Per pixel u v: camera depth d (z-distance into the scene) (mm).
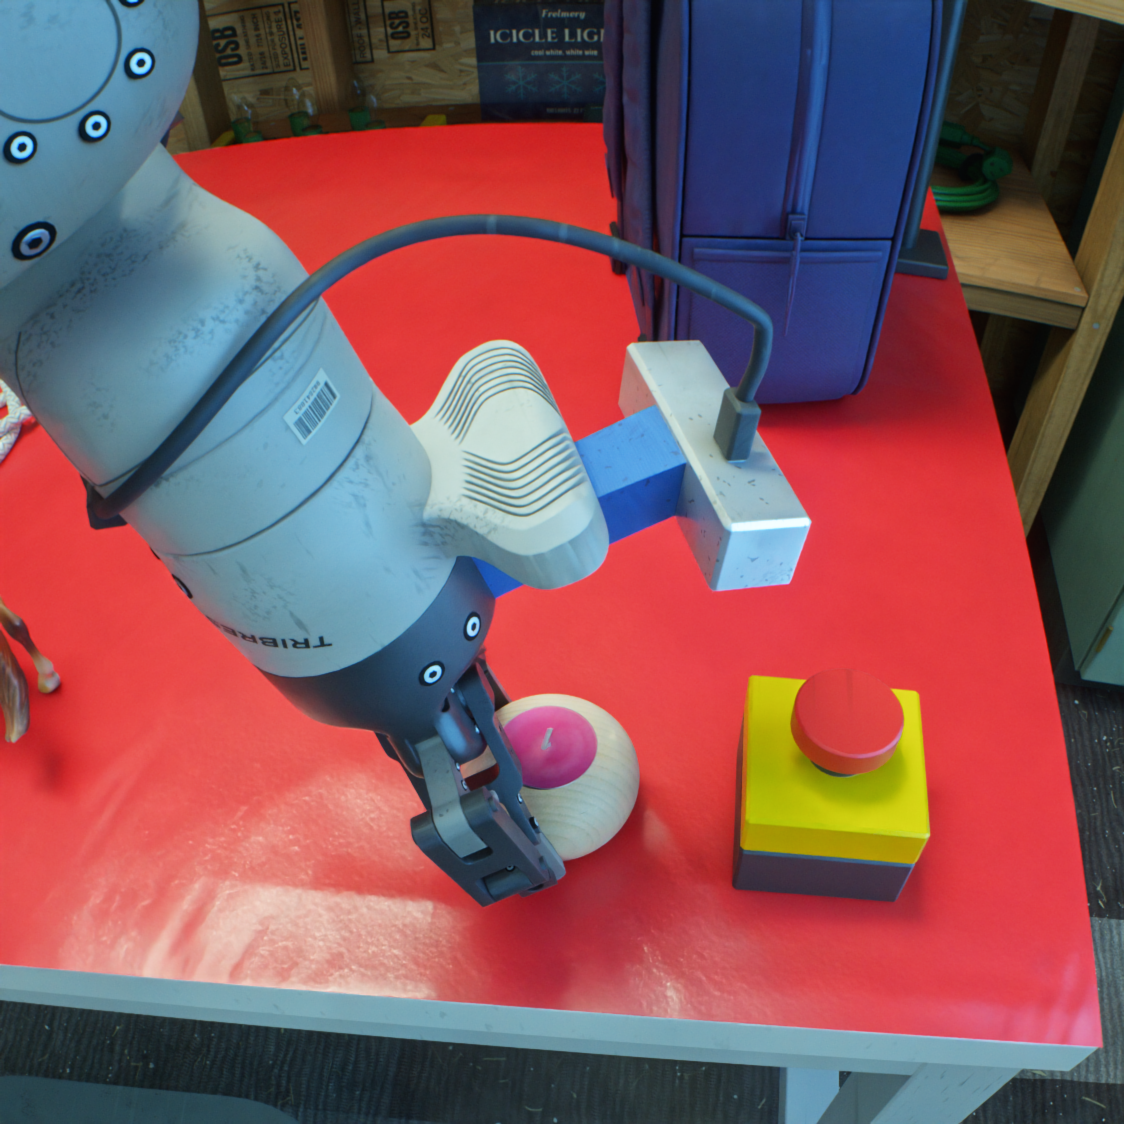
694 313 449
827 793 365
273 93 1129
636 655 456
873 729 347
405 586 247
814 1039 399
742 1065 1147
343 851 414
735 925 404
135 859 411
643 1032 405
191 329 164
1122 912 1233
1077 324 963
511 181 654
